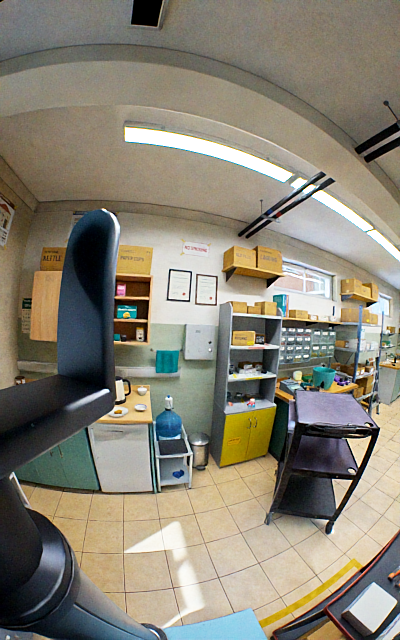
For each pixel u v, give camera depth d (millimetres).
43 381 70
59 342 83
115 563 570
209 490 1413
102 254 76
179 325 1905
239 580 520
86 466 1123
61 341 83
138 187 1381
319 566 498
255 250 1889
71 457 1087
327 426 901
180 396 1942
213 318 2008
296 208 1538
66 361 83
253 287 2135
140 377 1812
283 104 423
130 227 1703
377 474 1196
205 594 429
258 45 230
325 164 700
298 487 1191
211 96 428
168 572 576
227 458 1731
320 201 1331
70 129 630
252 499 1277
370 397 2480
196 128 774
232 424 1718
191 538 877
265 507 1165
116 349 1732
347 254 2347
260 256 1845
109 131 729
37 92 235
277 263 1899
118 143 847
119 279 1635
